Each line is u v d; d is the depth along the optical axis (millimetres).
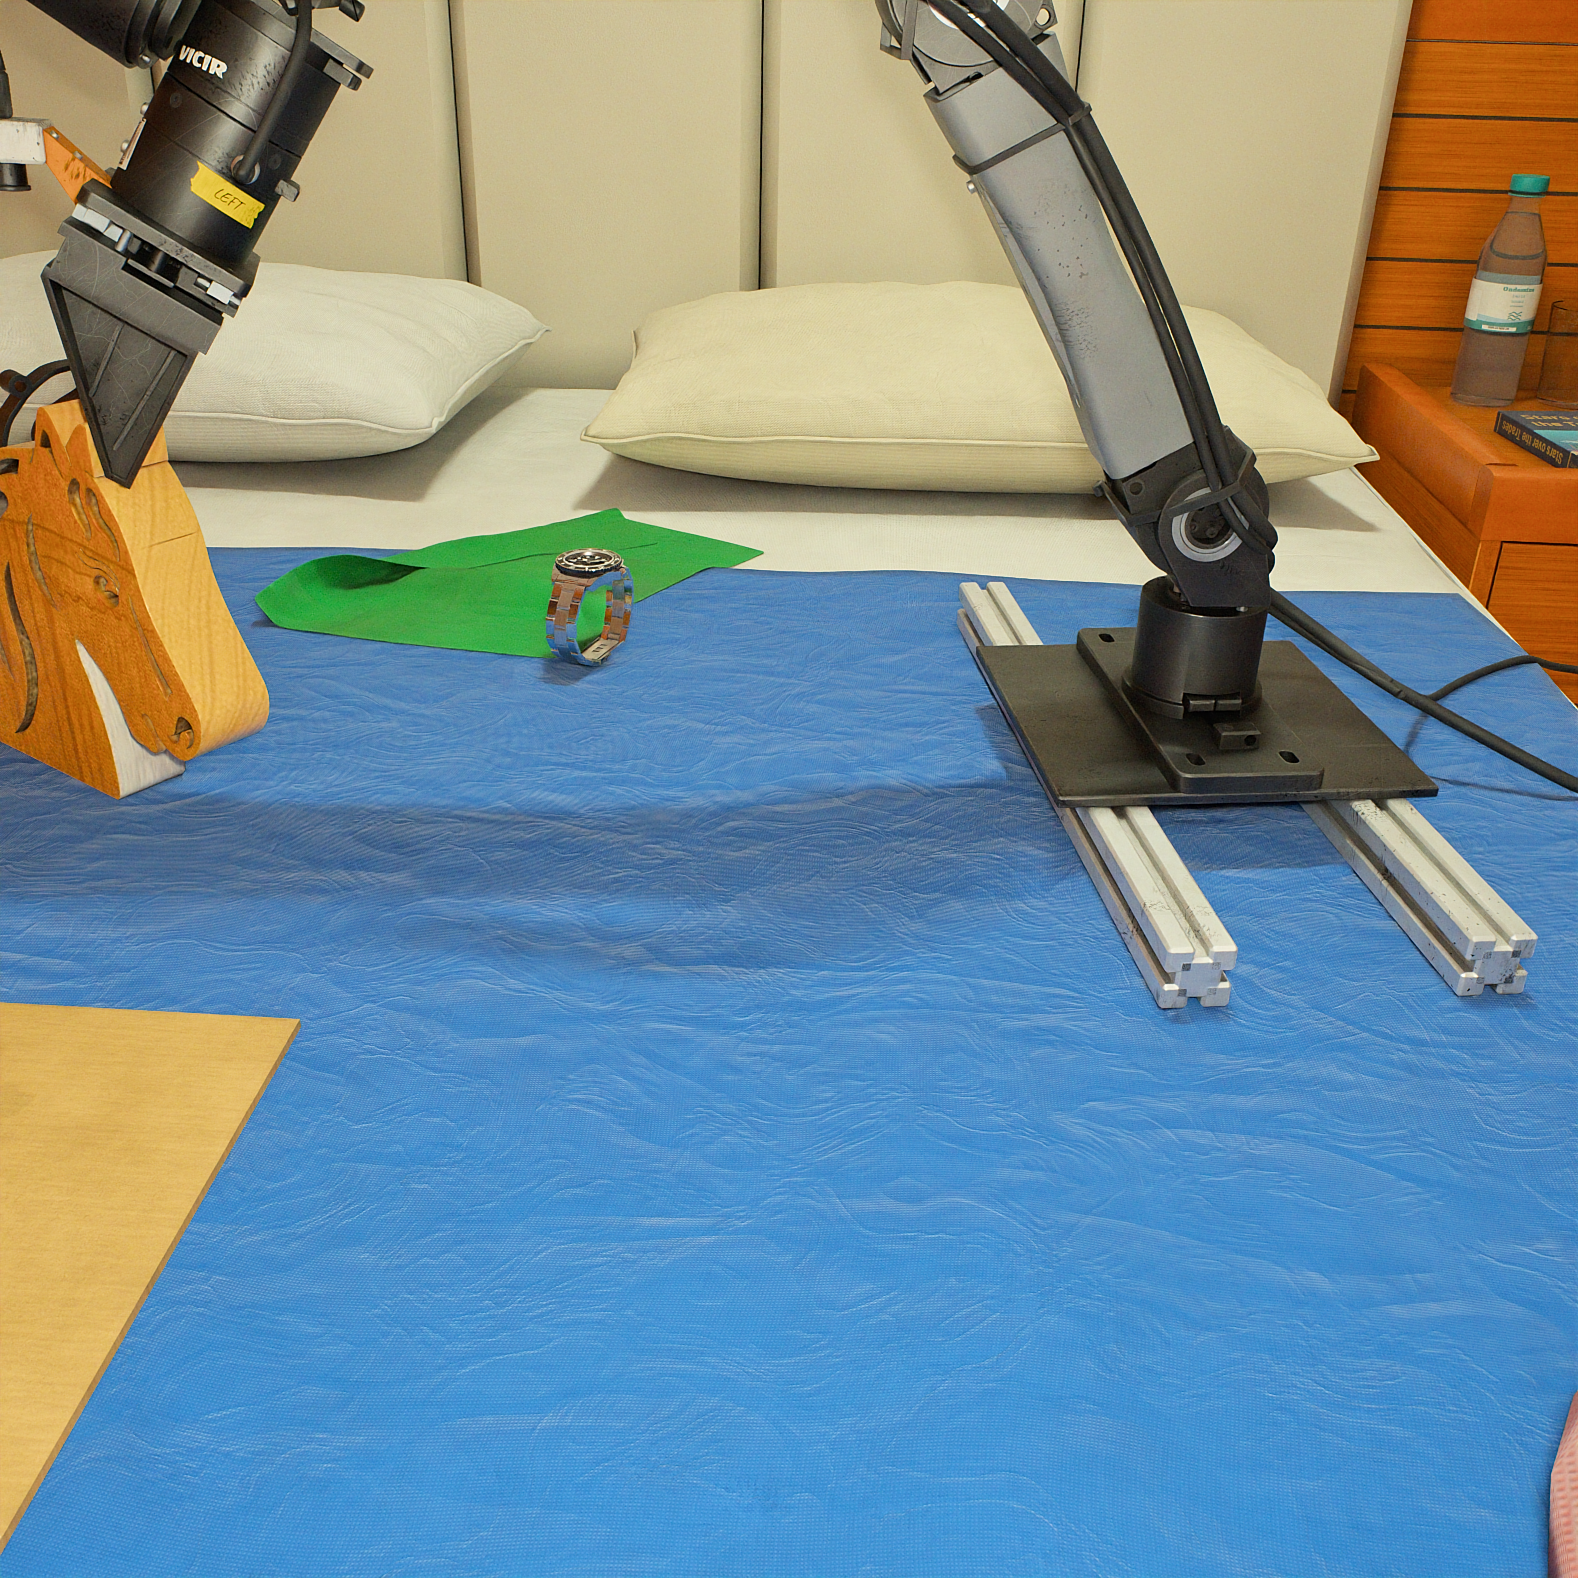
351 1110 586
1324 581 1151
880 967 678
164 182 658
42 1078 592
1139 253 682
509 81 1532
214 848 756
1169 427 737
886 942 696
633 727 888
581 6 1497
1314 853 776
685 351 1272
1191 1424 467
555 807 801
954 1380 480
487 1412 465
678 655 982
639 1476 447
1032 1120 590
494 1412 465
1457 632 1046
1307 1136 585
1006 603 989
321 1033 628
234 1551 423
